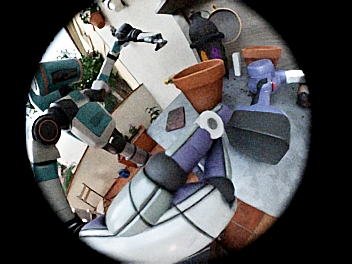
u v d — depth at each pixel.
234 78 0.210
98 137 0.236
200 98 0.146
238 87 0.175
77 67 0.135
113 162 1.203
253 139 0.051
